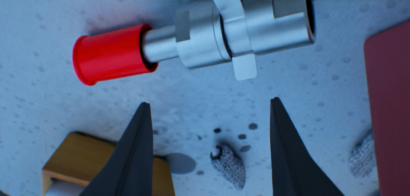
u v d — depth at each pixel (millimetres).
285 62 232
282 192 112
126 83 262
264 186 345
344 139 281
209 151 313
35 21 230
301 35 174
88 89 271
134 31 209
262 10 175
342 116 262
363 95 245
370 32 209
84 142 305
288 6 172
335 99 251
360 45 216
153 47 205
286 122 117
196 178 347
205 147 309
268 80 245
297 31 173
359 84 238
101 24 226
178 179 353
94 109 288
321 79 239
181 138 303
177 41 193
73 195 283
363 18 203
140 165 115
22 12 226
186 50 192
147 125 125
